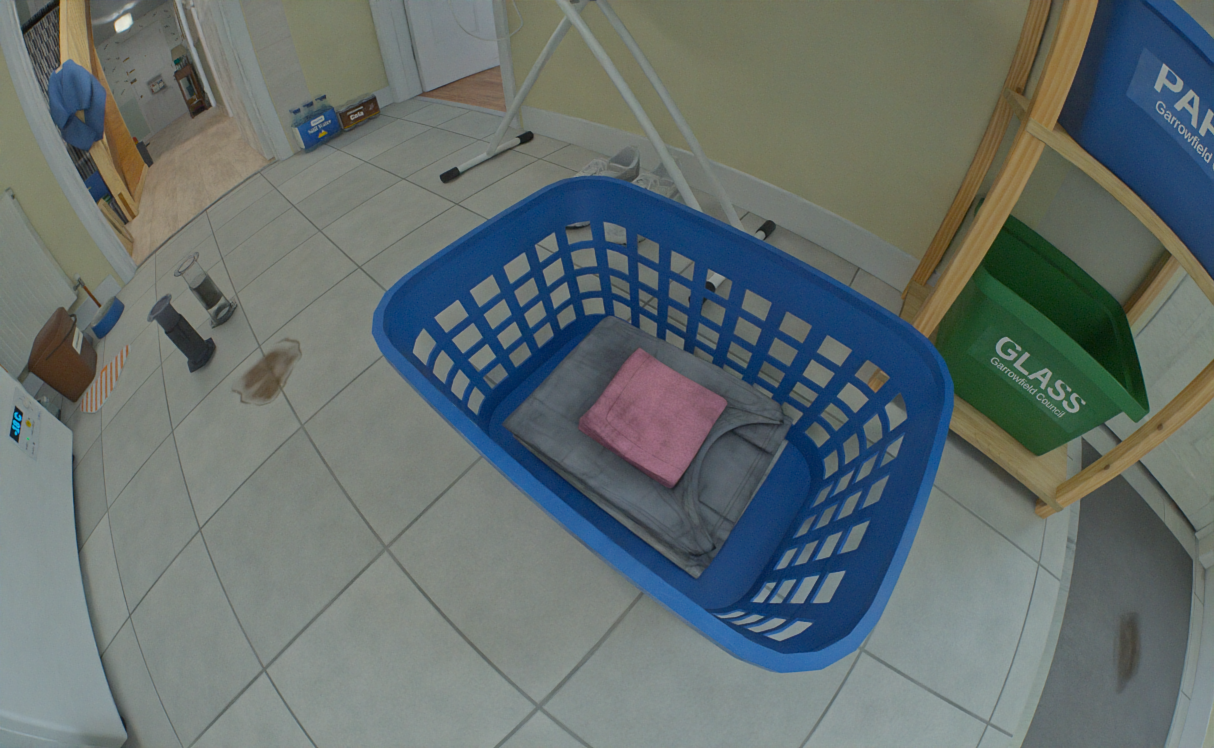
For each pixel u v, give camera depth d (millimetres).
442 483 598
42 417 442
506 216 528
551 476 603
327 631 456
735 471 526
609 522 563
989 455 542
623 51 885
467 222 976
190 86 3976
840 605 294
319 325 793
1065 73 183
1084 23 126
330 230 1008
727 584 508
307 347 758
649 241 913
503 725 405
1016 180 307
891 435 435
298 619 460
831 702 403
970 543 504
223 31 879
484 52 1789
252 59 1010
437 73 1676
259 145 1406
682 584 511
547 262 626
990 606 437
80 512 478
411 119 1481
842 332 474
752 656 242
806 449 604
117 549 456
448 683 433
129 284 1007
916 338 404
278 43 1062
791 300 500
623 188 569
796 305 499
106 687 252
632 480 506
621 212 598
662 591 272
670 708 419
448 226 971
